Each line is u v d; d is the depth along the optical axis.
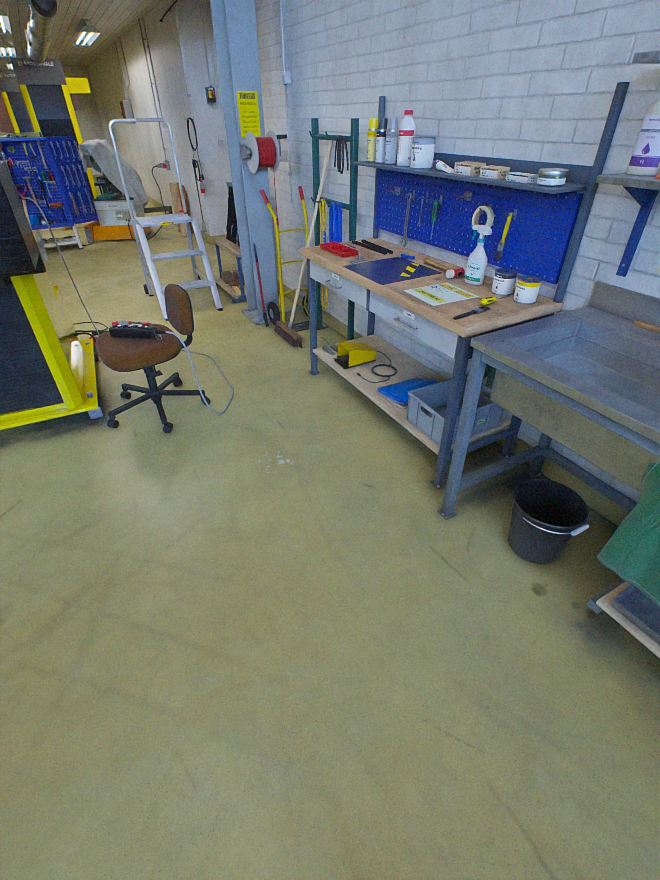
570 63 1.625
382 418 2.744
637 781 1.251
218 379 3.176
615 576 1.797
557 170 1.634
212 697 1.447
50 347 2.407
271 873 1.110
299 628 1.636
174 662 1.541
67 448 2.542
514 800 1.220
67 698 1.451
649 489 1.103
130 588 1.784
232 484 2.275
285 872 1.111
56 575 1.840
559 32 1.627
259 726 1.376
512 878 1.097
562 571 1.820
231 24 2.850
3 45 7.335
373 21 2.412
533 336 1.613
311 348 3.106
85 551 1.939
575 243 1.763
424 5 2.099
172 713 1.410
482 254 2.037
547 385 1.356
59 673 1.516
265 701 1.435
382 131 2.382
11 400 2.512
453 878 1.098
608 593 1.514
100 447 2.545
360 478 2.299
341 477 2.307
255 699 1.440
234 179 3.582
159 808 1.217
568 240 1.789
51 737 1.360
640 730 1.353
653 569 1.144
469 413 1.727
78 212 6.157
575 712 1.396
